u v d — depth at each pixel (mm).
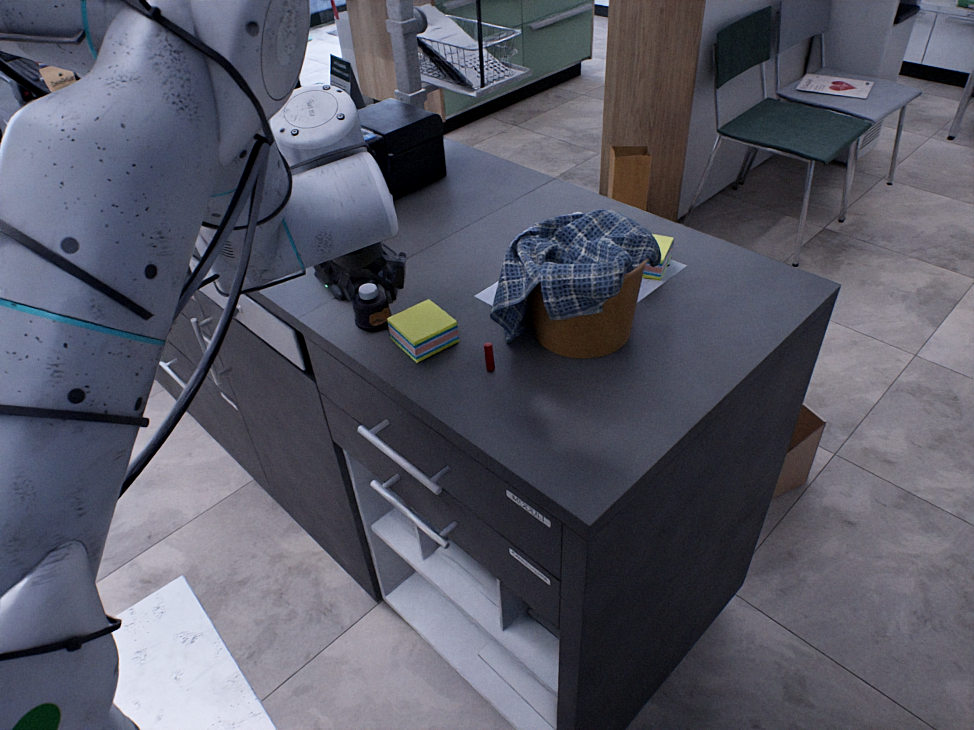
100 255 347
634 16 2737
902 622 1665
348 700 1609
